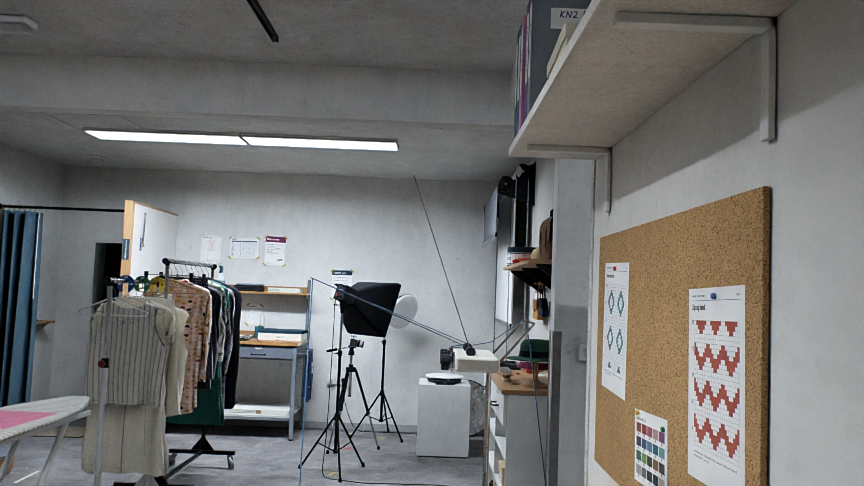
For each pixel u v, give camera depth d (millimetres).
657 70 1174
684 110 1279
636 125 1550
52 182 7190
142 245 6473
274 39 3306
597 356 1808
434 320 7348
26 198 6741
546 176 5245
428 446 6202
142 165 7239
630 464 1485
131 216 6267
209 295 4855
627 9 932
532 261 3883
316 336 7334
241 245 7386
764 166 961
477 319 7349
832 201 794
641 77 1215
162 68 3737
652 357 1367
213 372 5033
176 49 3583
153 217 6759
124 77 3734
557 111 1459
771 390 917
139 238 6454
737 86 1057
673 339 1255
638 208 1541
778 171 921
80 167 7432
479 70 3730
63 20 3240
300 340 6951
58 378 7302
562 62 1165
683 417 1191
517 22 3053
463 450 6201
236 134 5498
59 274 7365
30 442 6173
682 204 1271
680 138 1294
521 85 1785
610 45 1067
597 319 1875
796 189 874
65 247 7382
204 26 3246
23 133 5848
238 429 7072
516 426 3830
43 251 7073
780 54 928
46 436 6414
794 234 874
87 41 3515
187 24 3230
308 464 5786
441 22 3087
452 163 6447
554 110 1452
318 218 7407
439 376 6359
